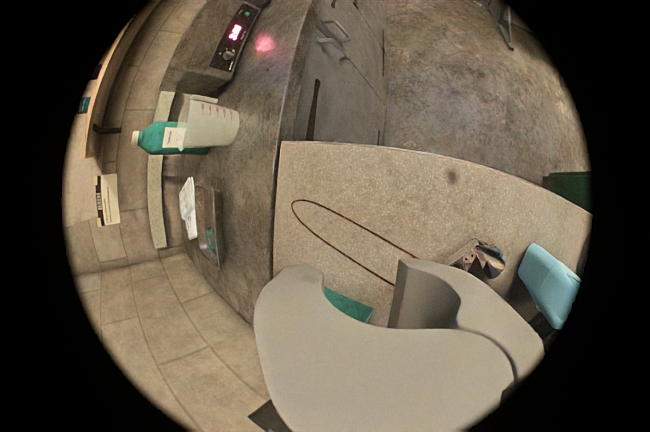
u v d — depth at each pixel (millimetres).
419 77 843
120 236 352
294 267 100
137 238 445
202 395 124
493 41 415
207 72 281
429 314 63
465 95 713
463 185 162
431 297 65
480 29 436
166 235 596
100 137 185
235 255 391
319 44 349
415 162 188
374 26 613
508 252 129
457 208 168
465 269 146
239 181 350
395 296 106
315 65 363
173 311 340
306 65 339
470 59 611
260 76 303
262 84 300
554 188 319
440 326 51
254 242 343
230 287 438
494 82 561
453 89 747
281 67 273
